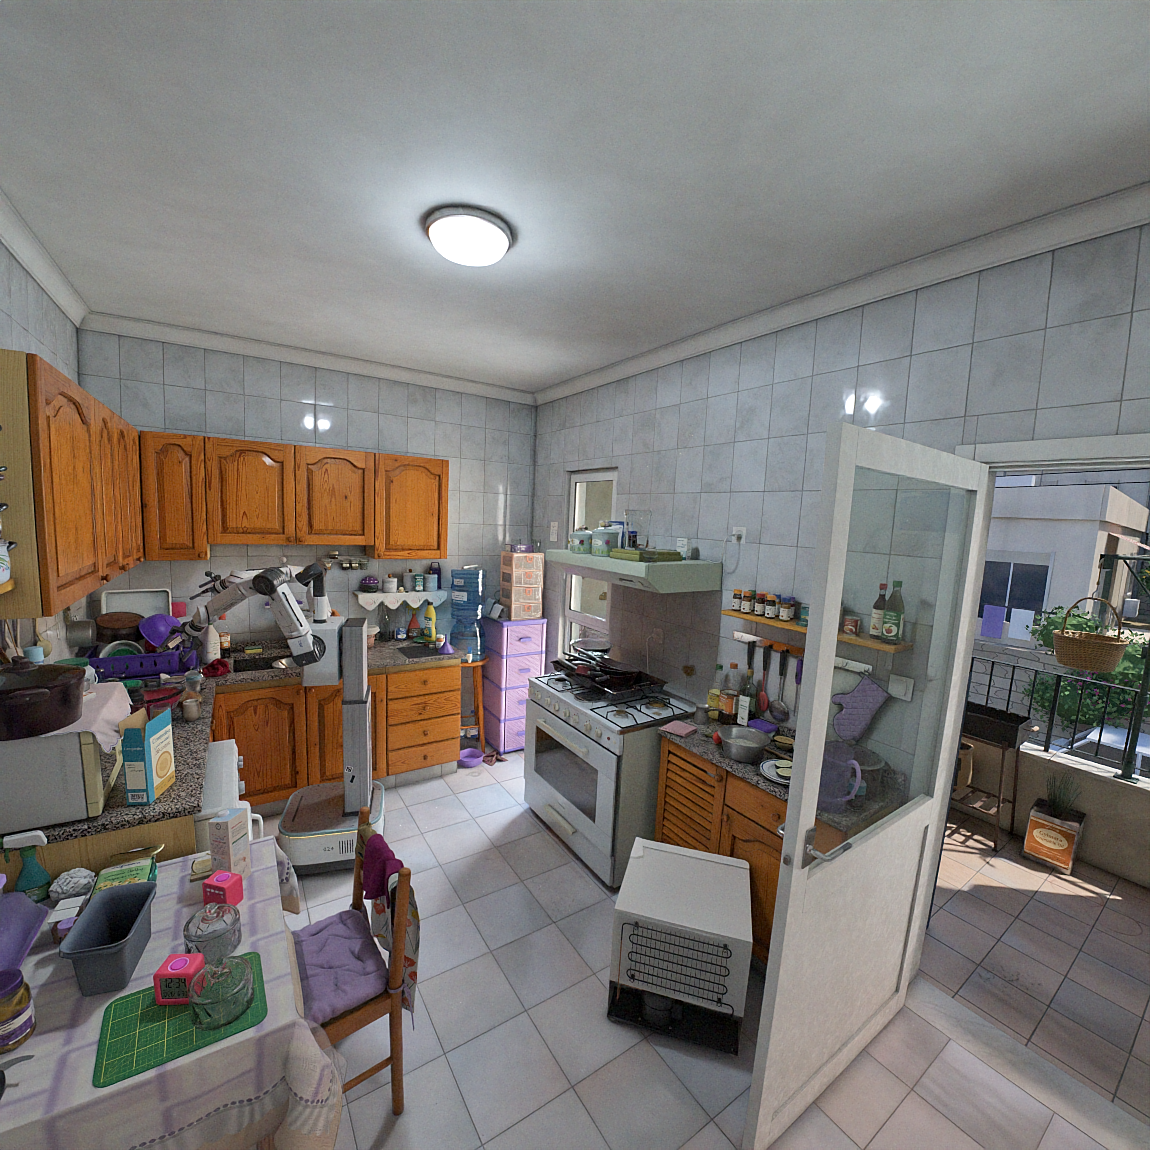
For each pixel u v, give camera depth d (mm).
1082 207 1401
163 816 1510
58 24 972
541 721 2915
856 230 1639
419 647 3558
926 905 2006
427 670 3352
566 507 3915
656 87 1127
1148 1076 1632
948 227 1580
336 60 1079
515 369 3472
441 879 2550
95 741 1437
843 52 1004
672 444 2924
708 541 2725
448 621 4017
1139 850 2640
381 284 2225
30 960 1124
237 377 3053
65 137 1310
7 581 1235
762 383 2413
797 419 2269
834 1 899
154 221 1739
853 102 1129
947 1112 1543
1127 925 2344
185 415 2935
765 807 1986
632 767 2468
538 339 2859
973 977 2061
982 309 1674
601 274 2055
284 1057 1035
